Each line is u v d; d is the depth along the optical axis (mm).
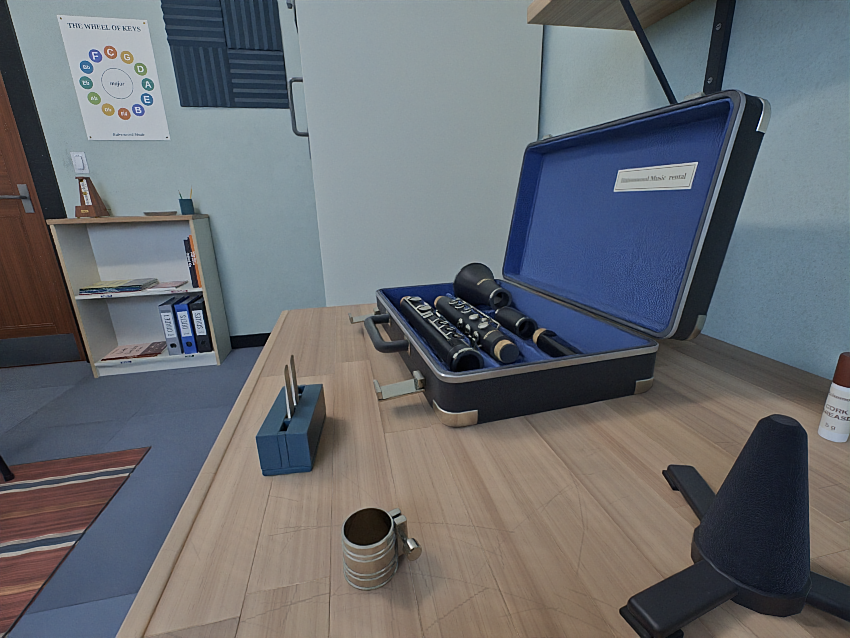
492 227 996
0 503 1334
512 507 254
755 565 184
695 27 544
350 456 309
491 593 199
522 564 214
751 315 503
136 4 2122
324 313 707
